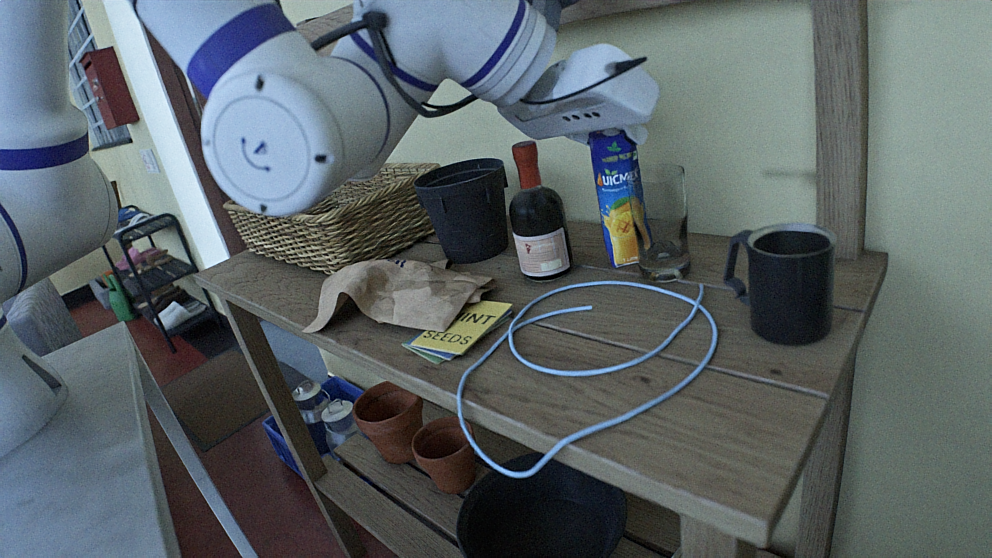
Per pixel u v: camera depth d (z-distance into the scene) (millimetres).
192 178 2499
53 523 388
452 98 928
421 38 455
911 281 557
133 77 2249
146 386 814
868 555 732
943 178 496
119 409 543
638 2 573
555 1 533
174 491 1656
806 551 751
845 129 503
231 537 941
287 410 1119
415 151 1060
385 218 827
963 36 436
